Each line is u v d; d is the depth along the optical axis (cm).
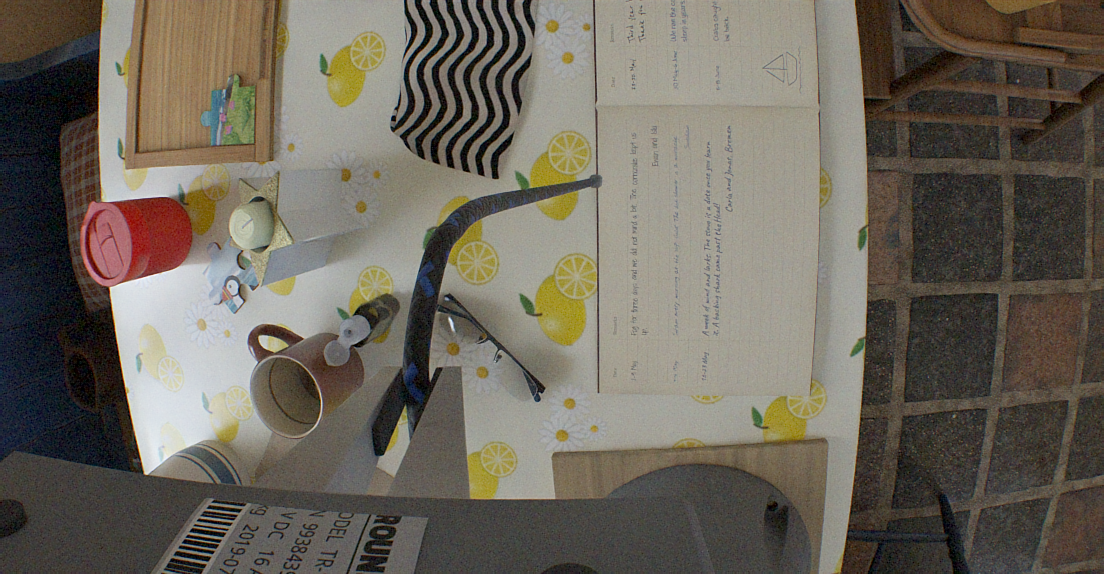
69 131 95.2
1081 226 119.0
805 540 59.6
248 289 68.3
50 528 5.7
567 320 63.2
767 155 56.9
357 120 63.3
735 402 61.9
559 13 58.7
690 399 62.5
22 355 93.5
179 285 69.8
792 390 59.8
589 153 60.4
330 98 63.4
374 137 63.3
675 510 6.9
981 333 127.4
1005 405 128.8
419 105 59.6
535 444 65.7
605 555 6.2
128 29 66.2
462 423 13.1
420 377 15.4
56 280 103.6
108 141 68.9
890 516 137.2
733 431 62.3
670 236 59.4
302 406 65.3
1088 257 119.8
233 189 66.8
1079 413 125.1
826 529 62.3
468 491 10.5
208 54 64.5
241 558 5.9
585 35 58.7
